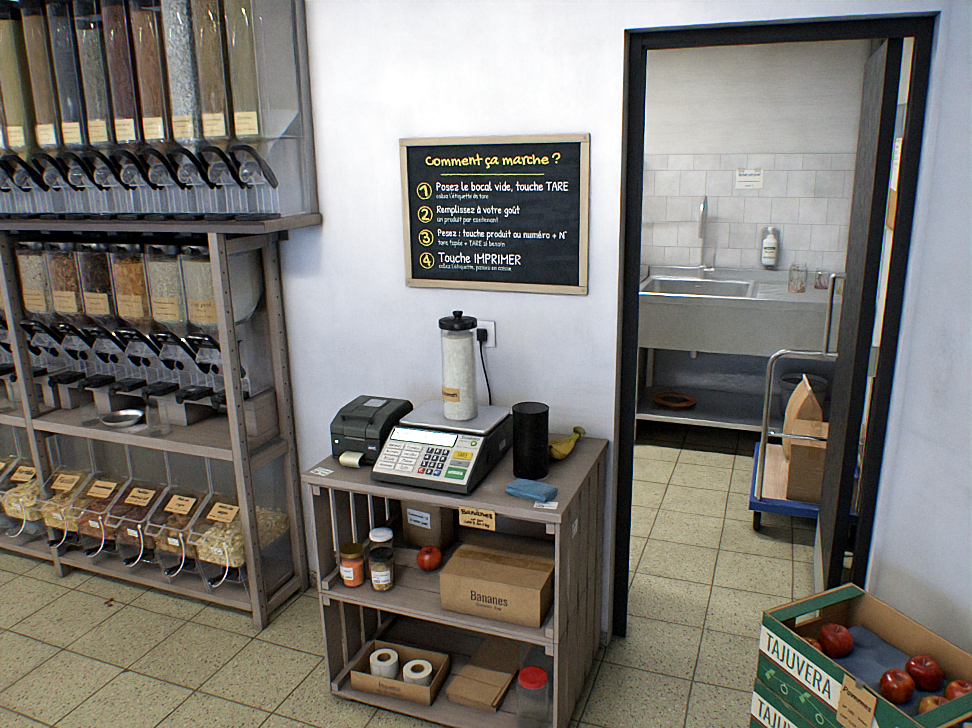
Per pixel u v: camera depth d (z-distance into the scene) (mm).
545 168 2248
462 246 2409
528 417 2043
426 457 2083
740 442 4416
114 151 2426
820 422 3488
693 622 2747
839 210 4223
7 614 2857
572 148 2204
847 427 2296
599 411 2395
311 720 2303
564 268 2307
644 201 4602
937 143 1870
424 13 2266
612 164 2182
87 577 3114
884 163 2077
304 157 2484
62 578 3107
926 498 2006
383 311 2586
